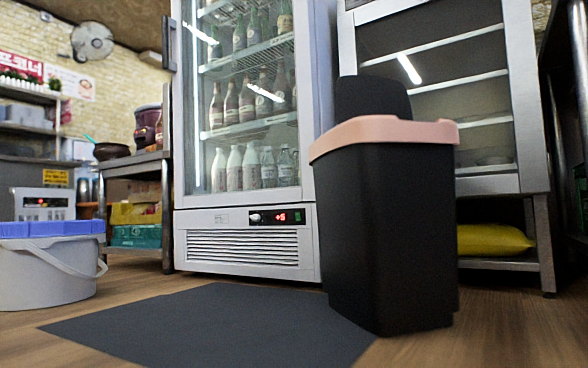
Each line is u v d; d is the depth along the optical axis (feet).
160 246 4.810
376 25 3.664
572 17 2.491
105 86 11.748
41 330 2.330
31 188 7.736
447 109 3.909
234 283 3.739
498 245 3.049
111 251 5.185
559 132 3.720
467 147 4.078
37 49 10.044
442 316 2.097
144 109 5.482
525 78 2.702
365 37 3.908
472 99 3.581
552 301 2.617
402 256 1.994
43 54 10.172
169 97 4.500
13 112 8.701
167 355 1.821
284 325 2.249
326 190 2.510
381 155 1.983
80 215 8.956
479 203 4.350
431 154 2.083
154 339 2.069
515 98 2.733
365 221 2.008
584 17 2.442
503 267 2.871
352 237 2.150
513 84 2.744
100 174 5.438
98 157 5.327
